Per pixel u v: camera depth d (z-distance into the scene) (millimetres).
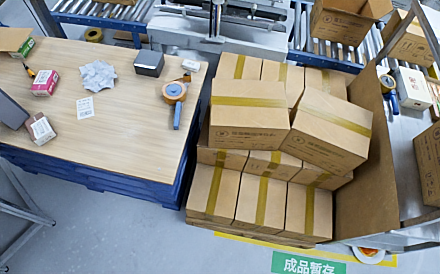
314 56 1506
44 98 1129
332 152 1032
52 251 1439
